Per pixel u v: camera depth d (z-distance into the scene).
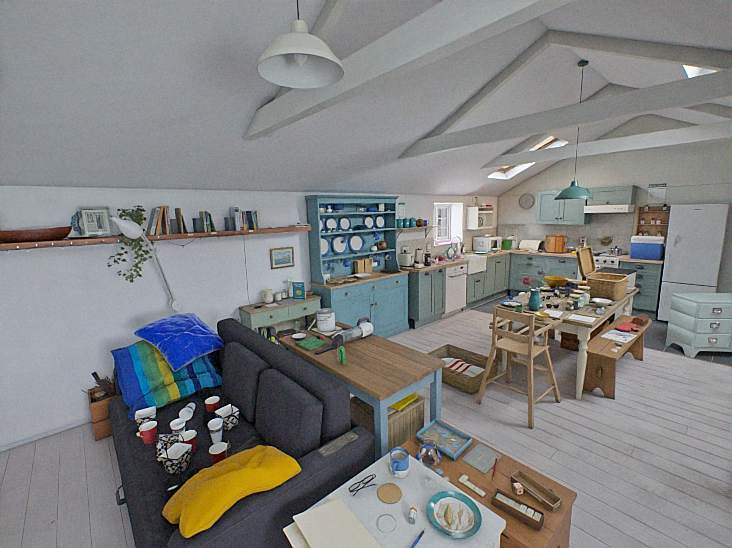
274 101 2.314
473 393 3.149
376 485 1.417
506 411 2.876
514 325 3.689
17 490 2.174
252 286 3.746
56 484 2.215
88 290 2.798
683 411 2.808
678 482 2.093
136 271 2.759
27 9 1.503
